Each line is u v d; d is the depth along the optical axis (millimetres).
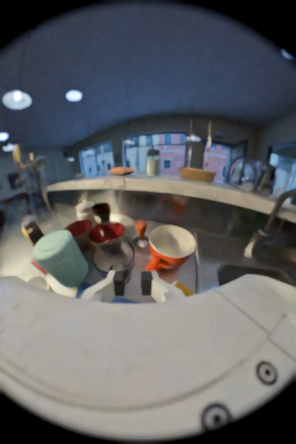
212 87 692
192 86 839
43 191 494
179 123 2260
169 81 833
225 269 225
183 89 986
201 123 1988
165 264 190
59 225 422
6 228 370
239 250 250
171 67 500
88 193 540
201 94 991
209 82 602
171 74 652
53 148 3397
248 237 285
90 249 291
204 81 621
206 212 331
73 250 164
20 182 645
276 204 126
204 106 1375
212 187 221
